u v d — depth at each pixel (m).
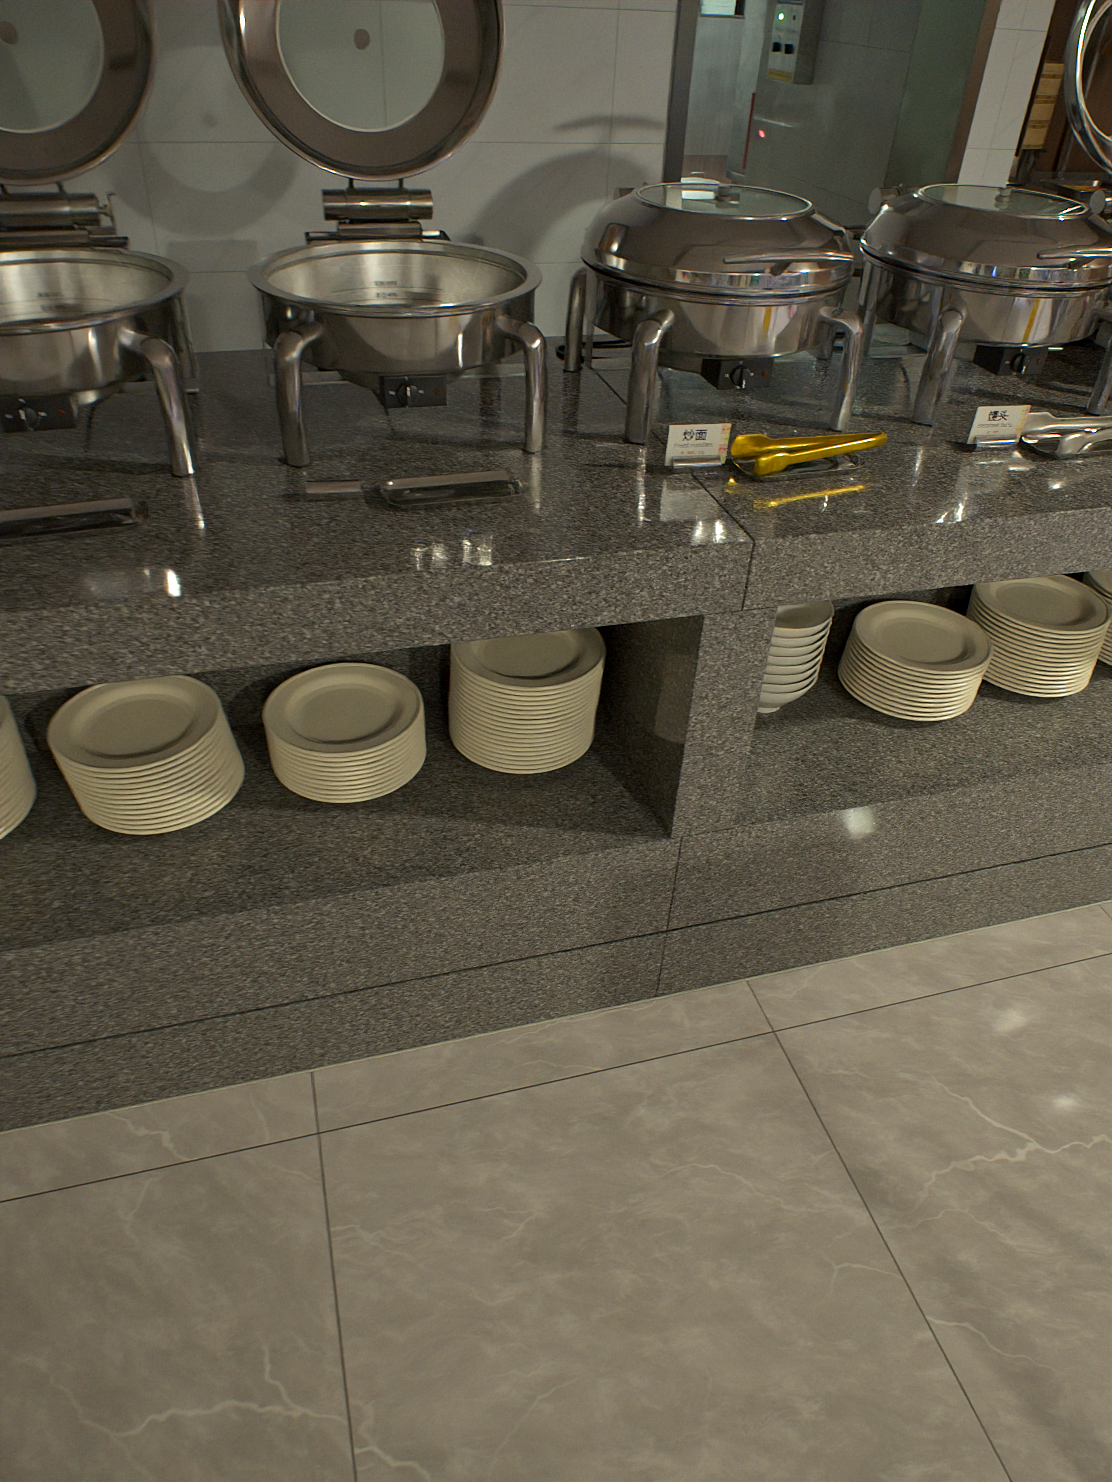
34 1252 1.429
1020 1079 1.726
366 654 1.758
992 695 1.943
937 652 1.858
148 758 1.472
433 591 1.204
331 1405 1.293
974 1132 1.642
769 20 3.835
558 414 1.620
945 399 1.761
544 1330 1.377
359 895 1.474
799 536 1.303
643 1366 1.345
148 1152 1.559
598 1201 1.527
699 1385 1.329
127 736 1.535
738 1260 1.463
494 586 1.223
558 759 1.665
